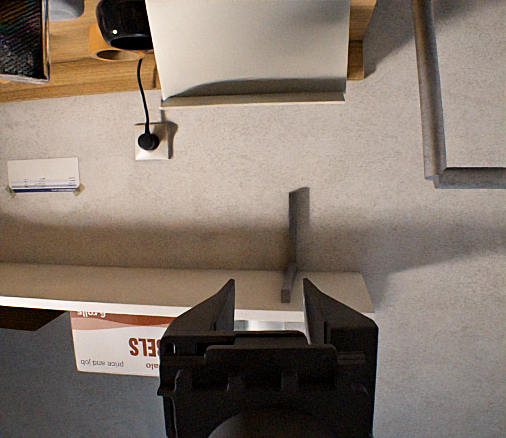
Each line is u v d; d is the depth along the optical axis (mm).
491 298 886
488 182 440
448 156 857
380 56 848
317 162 902
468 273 886
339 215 911
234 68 452
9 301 775
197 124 929
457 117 842
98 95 954
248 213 942
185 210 964
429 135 458
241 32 427
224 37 432
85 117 968
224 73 456
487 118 833
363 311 678
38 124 989
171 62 452
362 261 919
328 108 881
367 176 890
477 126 838
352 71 843
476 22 807
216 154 933
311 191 913
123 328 777
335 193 906
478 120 836
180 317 187
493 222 862
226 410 153
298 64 443
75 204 1005
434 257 893
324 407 152
